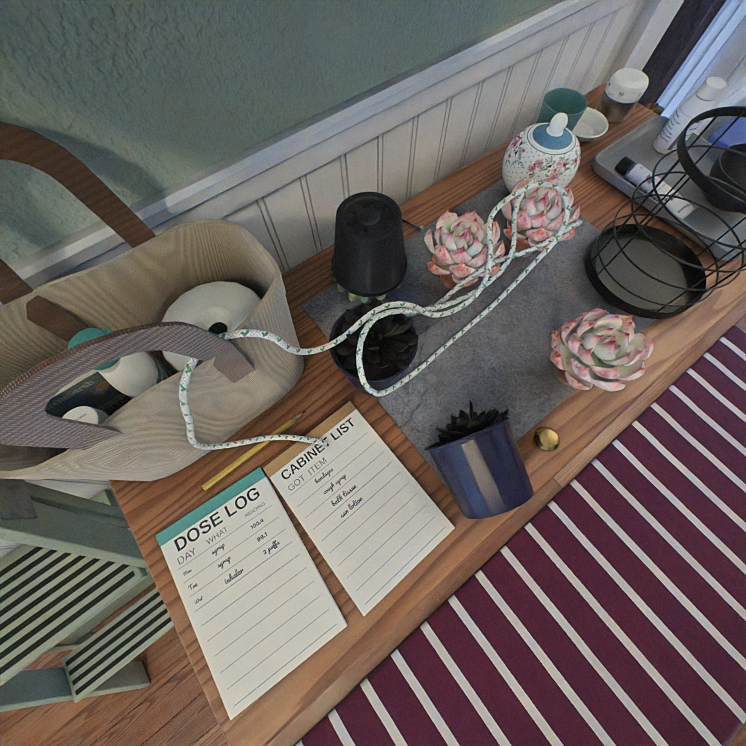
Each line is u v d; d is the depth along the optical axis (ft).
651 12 2.042
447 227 1.496
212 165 1.197
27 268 1.046
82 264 1.141
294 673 1.110
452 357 1.515
